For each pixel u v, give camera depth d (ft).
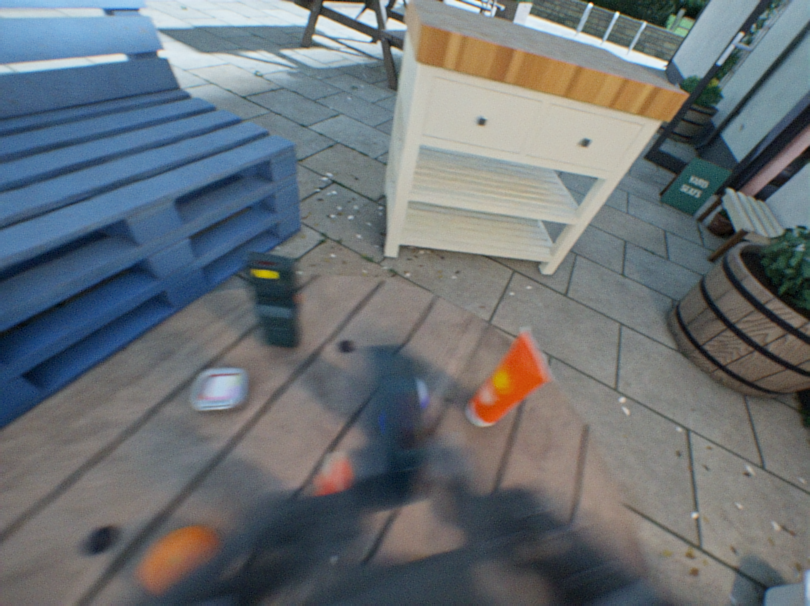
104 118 3.674
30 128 3.346
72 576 1.096
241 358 1.719
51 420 1.367
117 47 3.858
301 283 2.141
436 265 5.390
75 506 1.210
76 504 1.214
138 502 1.255
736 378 4.770
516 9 27.328
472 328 2.197
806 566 3.446
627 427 4.111
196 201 3.682
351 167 6.902
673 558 3.226
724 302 4.635
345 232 5.456
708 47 21.037
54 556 1.117
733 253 4.752
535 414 1.869
